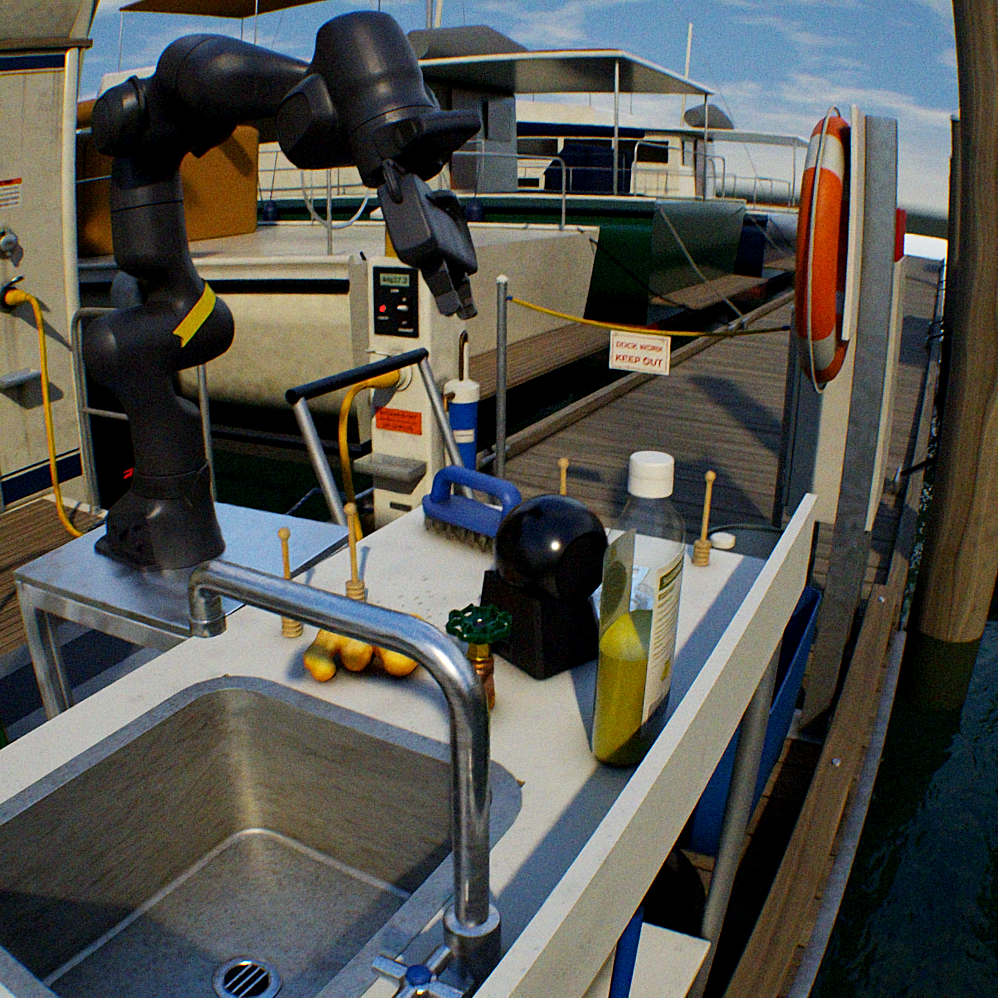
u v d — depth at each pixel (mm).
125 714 718
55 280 3588
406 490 3013
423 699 761
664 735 559
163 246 1159
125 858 676
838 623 2036
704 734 624
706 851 1393
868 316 1792
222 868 753
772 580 774
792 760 2066
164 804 717
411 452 2955
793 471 2340
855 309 1742
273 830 802
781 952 1332
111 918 659
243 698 769
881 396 1838
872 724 2190
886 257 1731
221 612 486
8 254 3279
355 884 746
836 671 2073
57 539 3297
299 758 758
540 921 408
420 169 777
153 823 706
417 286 2744
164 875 717
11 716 2146
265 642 846
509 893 543
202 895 716
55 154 3396
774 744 1478
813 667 2100
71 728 690
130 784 681
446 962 430
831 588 2020
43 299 3552
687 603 932
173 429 1238
